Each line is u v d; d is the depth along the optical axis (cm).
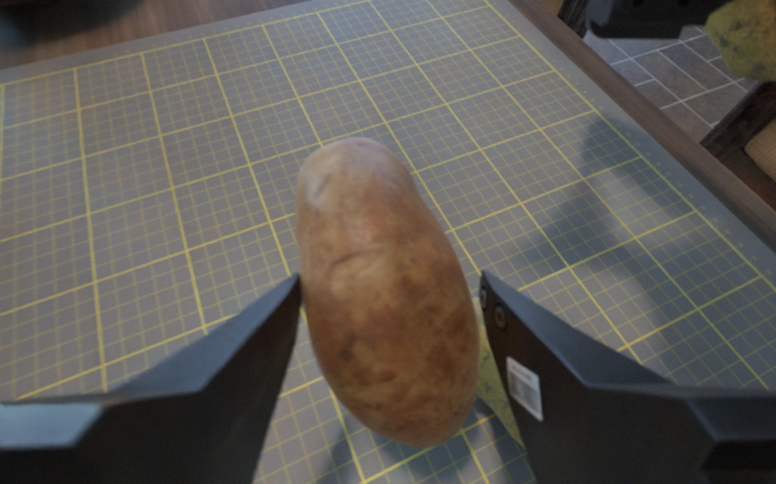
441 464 18.0
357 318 10.4
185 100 29.5
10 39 33.4
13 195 25.0
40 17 35.0
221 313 21.3
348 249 10.8
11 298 21.6
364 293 10.4
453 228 24.3
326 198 11.6
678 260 23.5
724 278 22.9
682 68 153.2
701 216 25.1
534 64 32.4
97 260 22.8
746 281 22.9
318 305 11.0
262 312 9.9
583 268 23.1
